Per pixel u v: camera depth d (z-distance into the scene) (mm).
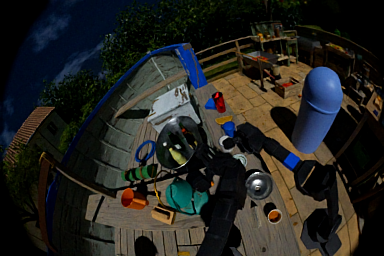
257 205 435
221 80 3149
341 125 895
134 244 598
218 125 872
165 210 448
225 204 203
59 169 324
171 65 2093
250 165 582
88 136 1091
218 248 134
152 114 1136
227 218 178
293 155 265
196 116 1167
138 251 544
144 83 2279
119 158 1365
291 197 888
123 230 710
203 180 319
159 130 1218
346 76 892
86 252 337
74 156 820
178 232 606
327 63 1475
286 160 268
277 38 2024
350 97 907
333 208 116
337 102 458
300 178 214
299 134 1037
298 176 220
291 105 1626
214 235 157
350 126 759
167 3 8751
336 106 485
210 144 1139
